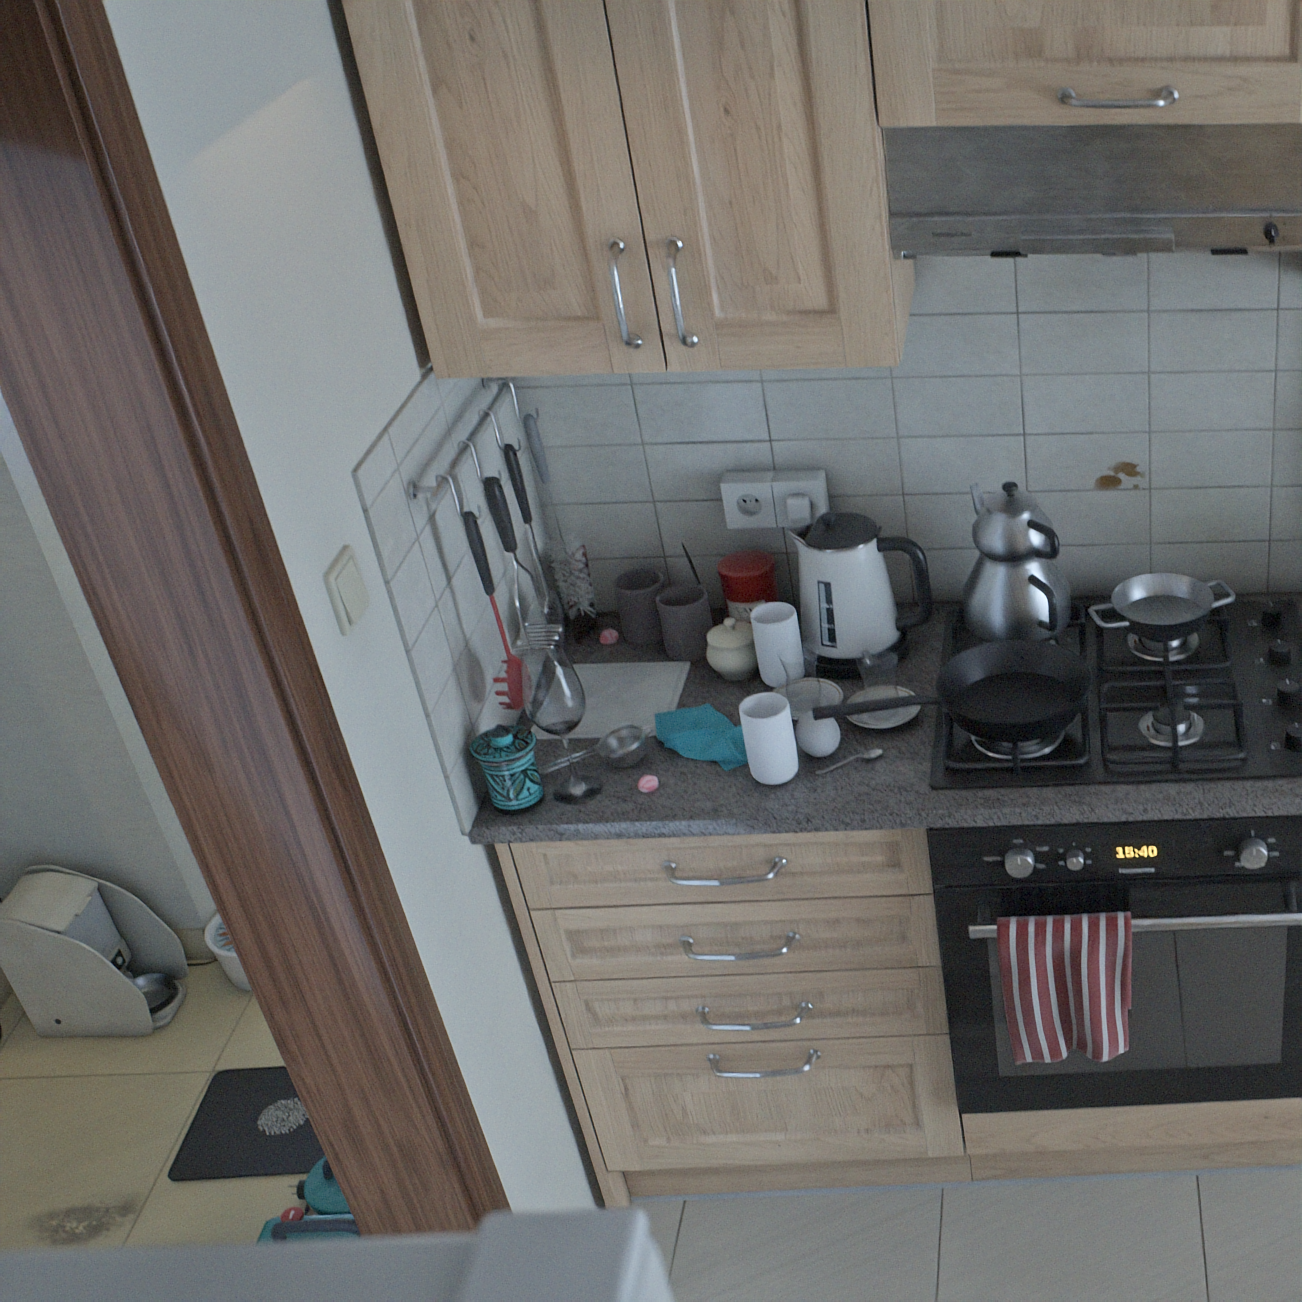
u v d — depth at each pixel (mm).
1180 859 2512
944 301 2575
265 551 1763
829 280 2218
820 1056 2721
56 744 3123
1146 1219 2979
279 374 1832
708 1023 2611
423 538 2219
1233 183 2232
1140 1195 3022
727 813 2400
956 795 2446
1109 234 2216
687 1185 2968
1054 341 2629
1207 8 2053
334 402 1972
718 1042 2684
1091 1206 3000
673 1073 2717
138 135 1531
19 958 3130
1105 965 2540
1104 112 2115
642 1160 2829
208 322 1677
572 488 2700
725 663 2640
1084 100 2067
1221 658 2746
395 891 2090
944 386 2656
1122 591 2773
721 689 2655
